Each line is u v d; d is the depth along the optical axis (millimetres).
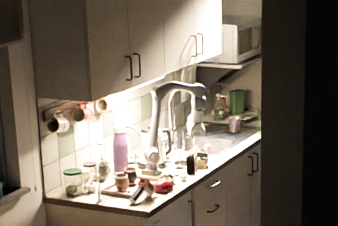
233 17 6119
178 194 4567
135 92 5249
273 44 2176
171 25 4879
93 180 4709
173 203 4596
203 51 5232
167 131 5004
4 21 3913
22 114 4247
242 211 5543
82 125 4748
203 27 5274
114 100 5030
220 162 5083
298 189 2280
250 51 6018
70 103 4576
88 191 4563
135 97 5257
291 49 2162
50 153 4498
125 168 4667
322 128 2371
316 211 2424
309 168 2307
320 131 2357
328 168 2480
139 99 5306
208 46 5377
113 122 5042
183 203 4713
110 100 4836
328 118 2413
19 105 4216
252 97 6376
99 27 4183
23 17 4030
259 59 6101
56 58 4206
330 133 2452
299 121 2216
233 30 5755
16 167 4290
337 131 2518
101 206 4375
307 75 2186
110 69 4329
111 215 4384
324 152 2420
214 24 5417
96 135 4895
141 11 4542
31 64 4262
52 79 4254
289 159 2262
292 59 2169
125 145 4829
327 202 2518
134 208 4325
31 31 4211
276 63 2189
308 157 2286
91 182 4549
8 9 3928
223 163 5083
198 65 5922
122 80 4453
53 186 4564
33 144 4365
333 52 2374
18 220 4331
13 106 4176
